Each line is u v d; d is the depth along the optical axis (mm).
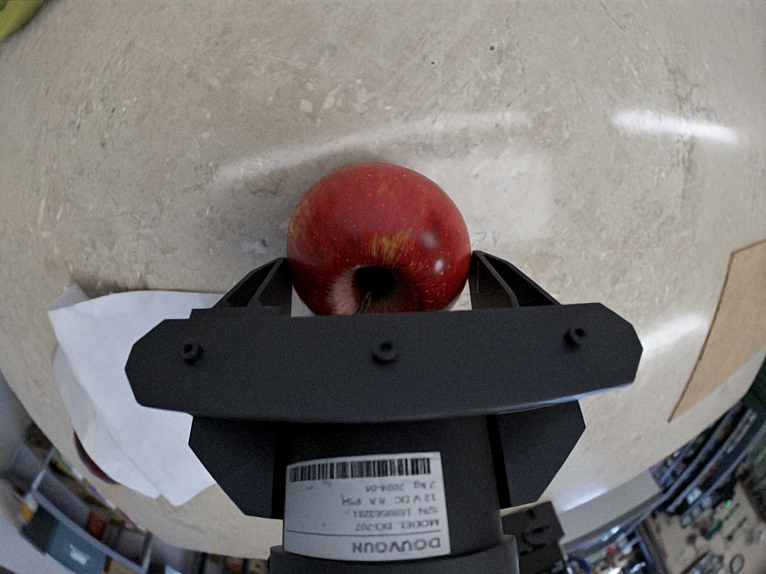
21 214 125
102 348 151
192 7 98
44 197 126
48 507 529
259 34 114
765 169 155
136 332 171
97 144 122
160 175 140
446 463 59
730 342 270
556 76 133
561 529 323
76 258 151
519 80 135
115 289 166
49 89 92
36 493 501
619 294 205
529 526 335
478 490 58
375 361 55
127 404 163
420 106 140
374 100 137
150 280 167
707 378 296
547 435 74
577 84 135
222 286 174
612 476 383
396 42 124
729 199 172
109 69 102
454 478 57
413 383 52
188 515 324
